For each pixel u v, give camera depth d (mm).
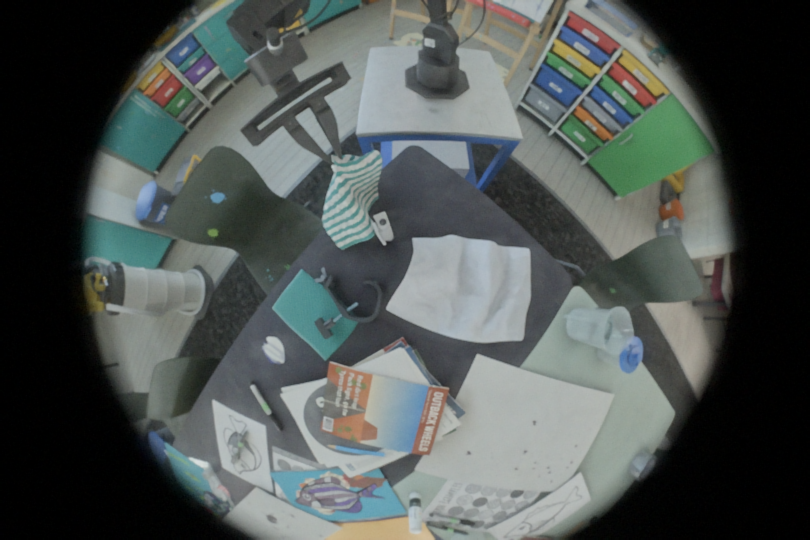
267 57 96
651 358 881
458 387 353
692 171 918
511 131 476
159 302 657
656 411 298
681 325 906
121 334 915
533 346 364
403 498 297
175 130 1131
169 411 316
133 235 704
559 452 300
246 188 538
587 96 770
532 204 1096
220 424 322
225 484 276
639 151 723
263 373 356
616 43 436
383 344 371
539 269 394
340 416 322
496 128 477
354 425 318
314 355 366
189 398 390
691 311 920
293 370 359
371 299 387
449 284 372
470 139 503
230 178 475
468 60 538
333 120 213
